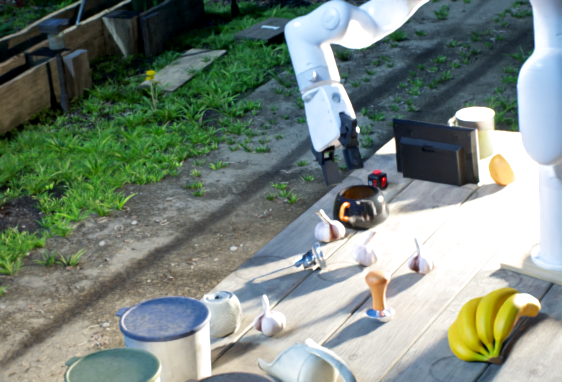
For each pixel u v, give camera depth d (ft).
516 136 12.122
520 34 23.332
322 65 9.664
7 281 16.792
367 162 11.892
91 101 21.982
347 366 8.452
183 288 16.275
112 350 8.560
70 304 16.161
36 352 15.225
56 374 14.773
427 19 24.414
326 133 9.618
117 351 8.545
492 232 10.523
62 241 17.671
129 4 24.572
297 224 10.927
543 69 9.200
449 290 9.779
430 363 8.945
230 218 17.894
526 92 9.289
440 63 22.388
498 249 10.314
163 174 19.151
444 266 10.103
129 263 16.959
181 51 23.998
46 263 17.035
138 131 20.629
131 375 8.280
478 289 9.758
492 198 11.053
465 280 9.889
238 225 17.663
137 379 8.235
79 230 17.916
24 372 14.866
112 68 23.552
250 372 8.186
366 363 9.010
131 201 18.577
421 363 8.954
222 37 24.290
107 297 16.226
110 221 18.067
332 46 23.597
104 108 21.809
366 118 20.508
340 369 8.427
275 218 17.753
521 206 10.880
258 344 9.335
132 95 22.019
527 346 9.030
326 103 9.580
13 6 25.752
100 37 23.976
